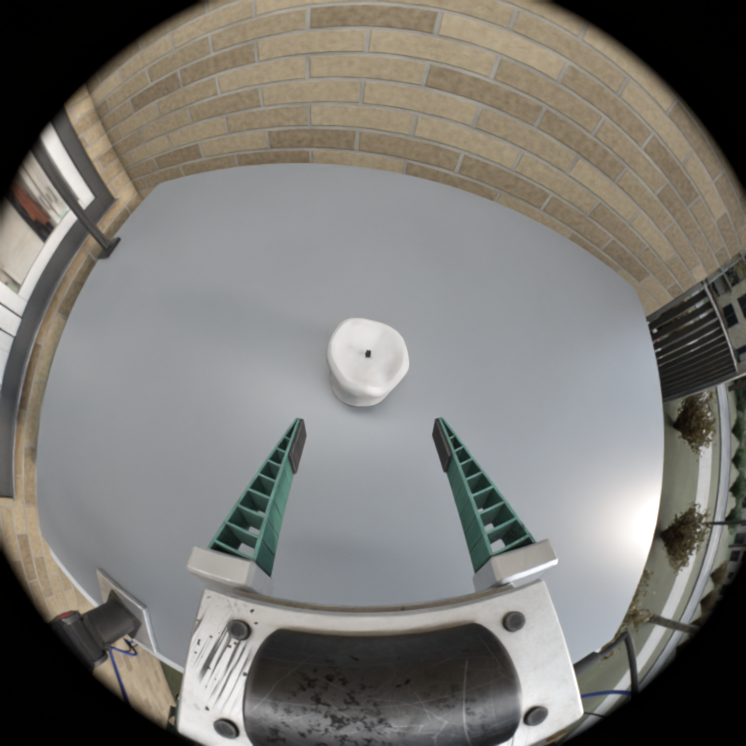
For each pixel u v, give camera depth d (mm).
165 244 318
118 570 150
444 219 380
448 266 345
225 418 253
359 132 380
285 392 270
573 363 325
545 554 59
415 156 423
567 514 255
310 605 52
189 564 52
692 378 674
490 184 439
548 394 304
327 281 316
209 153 407
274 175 389
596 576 219
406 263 338
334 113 332
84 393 223
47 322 271
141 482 211
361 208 367
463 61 165
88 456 197
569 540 242
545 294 358
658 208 222
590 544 240
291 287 308
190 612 162
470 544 84
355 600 207
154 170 405
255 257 319
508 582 55
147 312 278
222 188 371
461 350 306
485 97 232
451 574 225
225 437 247
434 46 145
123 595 126
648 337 396
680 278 324
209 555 58
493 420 285
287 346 285
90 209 300
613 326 372
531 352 319
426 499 252
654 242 311
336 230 346
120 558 160
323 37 136
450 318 318
